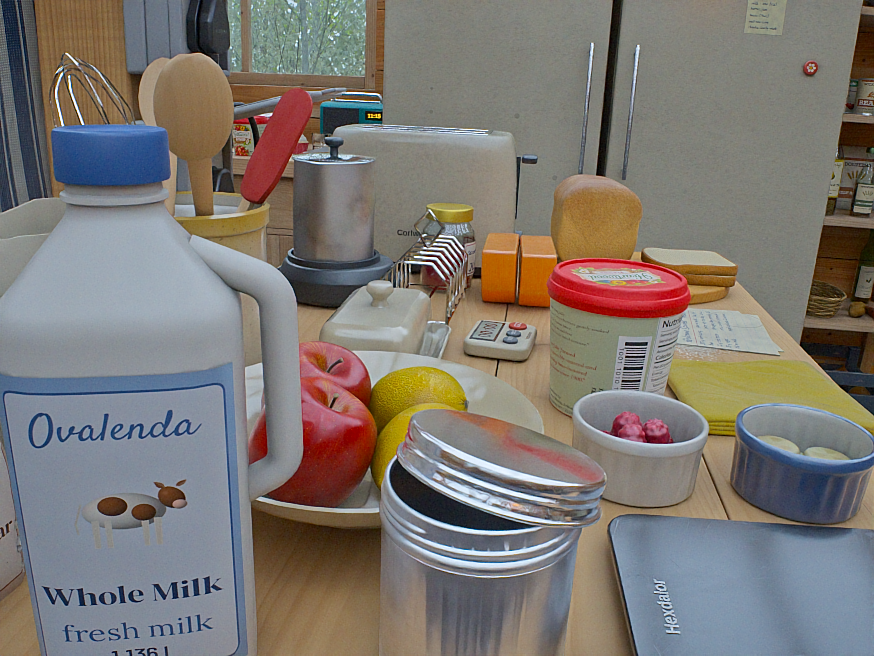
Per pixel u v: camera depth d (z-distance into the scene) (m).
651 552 0.402
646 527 0.426
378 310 0.669
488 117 2.017
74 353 0.251
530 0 1.914
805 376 0.675
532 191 2.061
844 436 0.510
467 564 0.275
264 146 0.576
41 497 0.265
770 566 0.393
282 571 0.402
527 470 0.280
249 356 0.561
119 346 0.253
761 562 0.397
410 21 1.969
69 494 0.266
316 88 2.696
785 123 1.919
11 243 0.369
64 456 0.261
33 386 0.252
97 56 0.651
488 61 1.973
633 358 0.571
